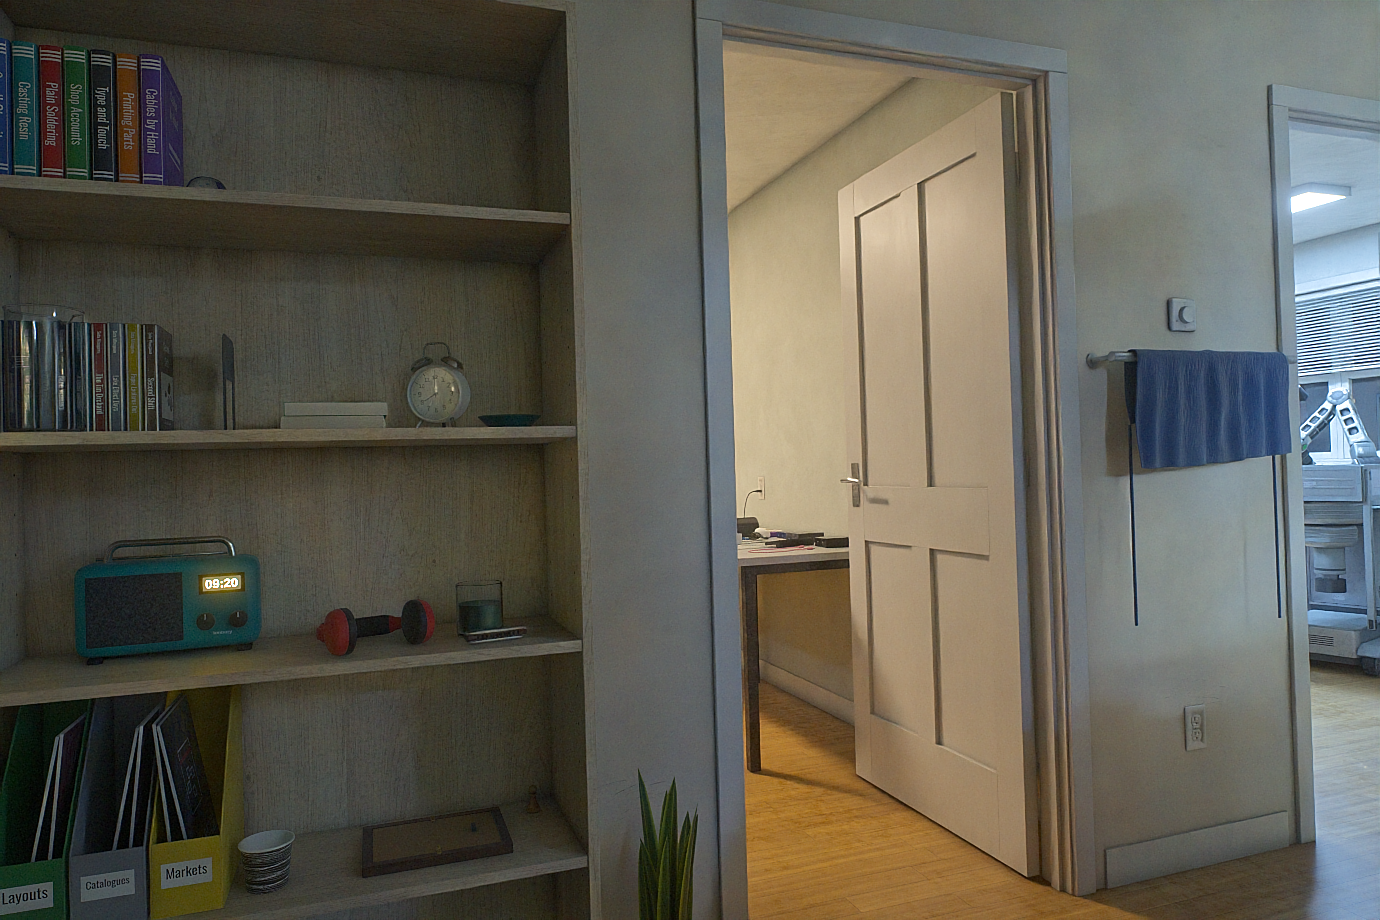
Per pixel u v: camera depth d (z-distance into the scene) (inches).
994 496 93.47
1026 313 90.88
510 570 68.47
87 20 58.14
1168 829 91.00
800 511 162.13
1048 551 88.16
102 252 59.94
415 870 56.71
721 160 75.68
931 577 104.70
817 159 153.09
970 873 91.99
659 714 73.29
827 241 150.44
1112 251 90.29
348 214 55.20
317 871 56.97
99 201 51.26
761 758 130.29
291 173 63.95
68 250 59.29
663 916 65.19
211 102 62.34
